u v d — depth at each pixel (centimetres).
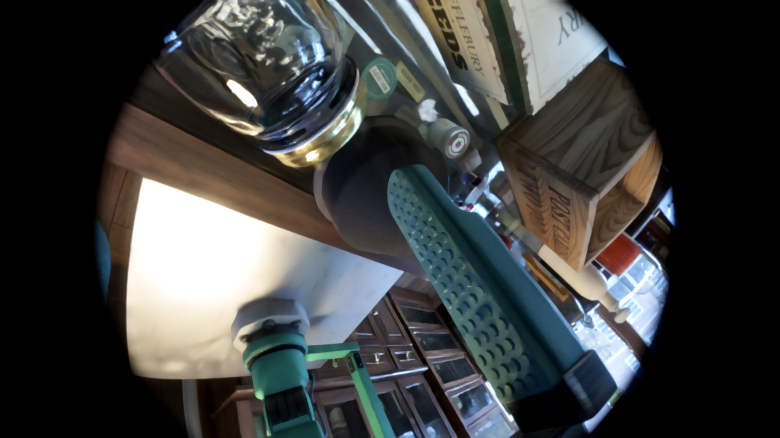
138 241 33.2
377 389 142.5
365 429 117.6
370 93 45.7
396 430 158.4
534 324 5.0
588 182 21.0
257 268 47.0
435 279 7.4
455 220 6.8
